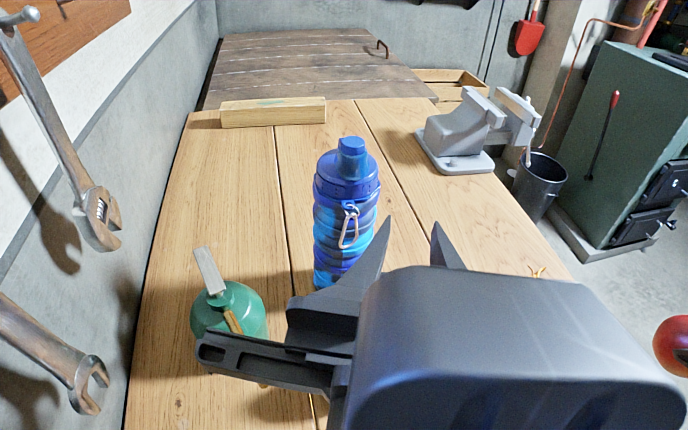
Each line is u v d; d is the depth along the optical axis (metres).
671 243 1.780
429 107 0.899
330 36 1.454
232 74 1.084
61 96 0.282
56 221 0.268
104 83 0.377
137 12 0.482
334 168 0.330
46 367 0.165
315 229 0.392
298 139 0.748
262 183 0.631
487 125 0.658
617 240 1.538
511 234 0.557
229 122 0.766
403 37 1.684
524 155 1.759
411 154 0.721
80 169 0.237
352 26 1.602
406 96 0.987
